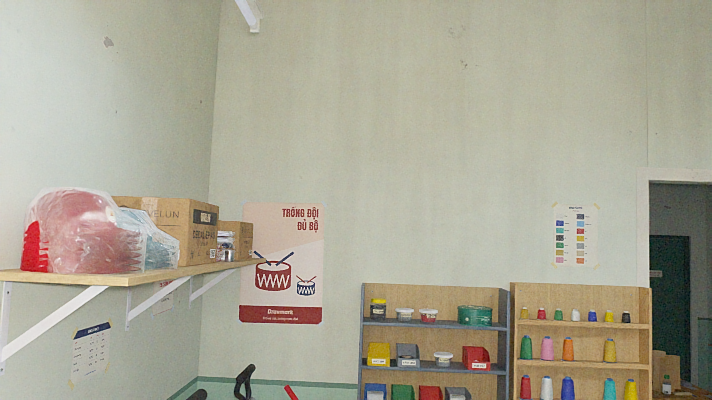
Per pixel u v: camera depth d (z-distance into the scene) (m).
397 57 2.610
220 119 2.612
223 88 2.625
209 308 2.534
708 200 5.603
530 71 2.583
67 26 1.364
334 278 2.527
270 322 2.518
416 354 2.444
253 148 2.594
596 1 2.602
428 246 2.526
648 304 2.376
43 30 1.266
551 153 2.545
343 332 2.504
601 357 2.447
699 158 2.520
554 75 2.577
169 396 2.160
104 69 1.560
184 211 1.547
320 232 2.547
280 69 2.624
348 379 2.485
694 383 5.488
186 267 1.500
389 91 2.597
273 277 2.535
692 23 2.578
